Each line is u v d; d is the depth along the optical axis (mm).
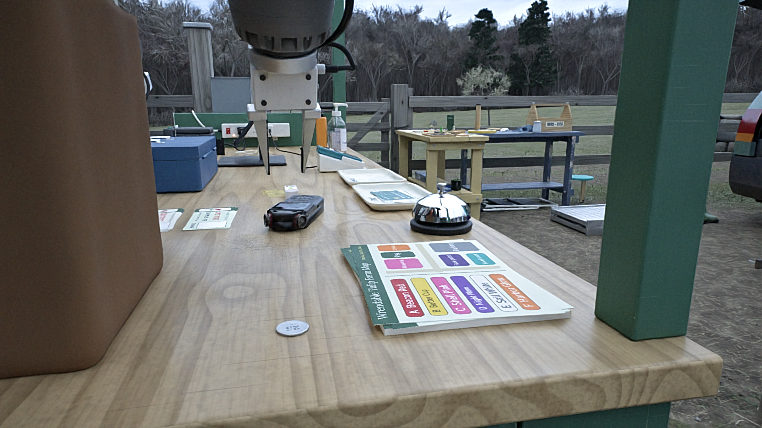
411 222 661
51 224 288
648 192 327
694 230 338
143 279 423
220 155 1618
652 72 319
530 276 481
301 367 316
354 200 861
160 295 436
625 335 356
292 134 1959
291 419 274
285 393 288
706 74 313
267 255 549
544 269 501
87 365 314
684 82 311
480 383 298
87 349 310
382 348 340
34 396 288
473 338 354
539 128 4866
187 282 467
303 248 575
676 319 352
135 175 416
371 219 719
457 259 510
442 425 296
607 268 371
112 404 279
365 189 941
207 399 283
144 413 271
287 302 419
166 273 492
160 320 386
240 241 606
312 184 1033
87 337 308
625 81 343
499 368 314
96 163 330
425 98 5146
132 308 392
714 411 1760
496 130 5172
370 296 413
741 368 2043
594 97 5539
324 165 1206
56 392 291
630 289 348
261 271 497
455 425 298
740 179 4396
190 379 303
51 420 266
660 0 310
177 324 379
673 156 322
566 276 481
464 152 5169
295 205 689
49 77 274
